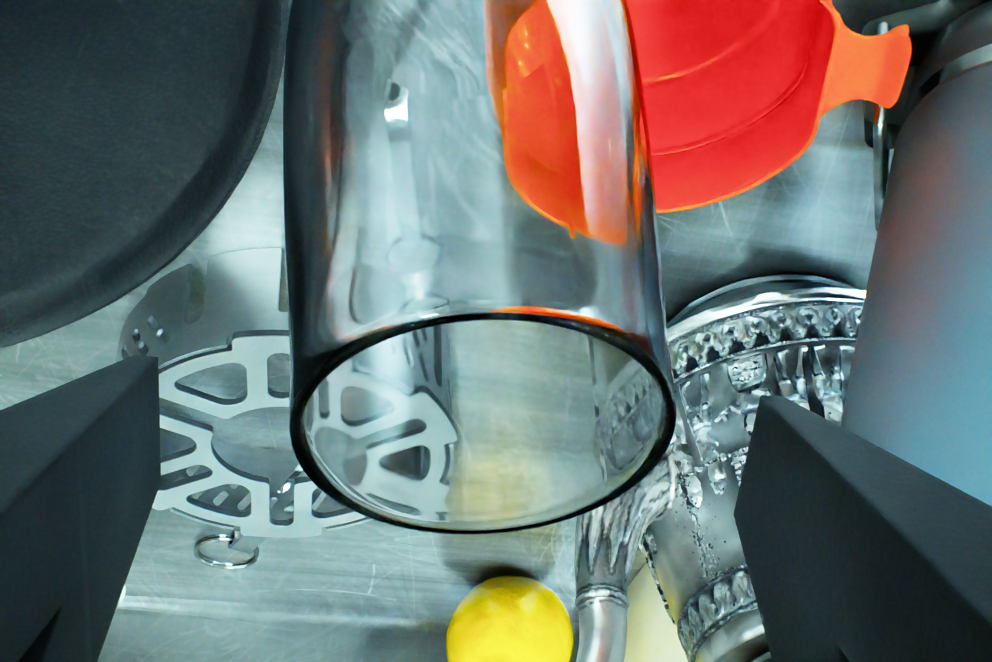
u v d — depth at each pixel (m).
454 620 0.615
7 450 0.070
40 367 0.502
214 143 0.408
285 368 0.511
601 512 0.421
